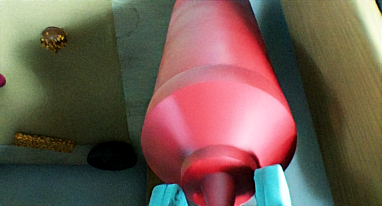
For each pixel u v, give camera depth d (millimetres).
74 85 560
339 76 176
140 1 414
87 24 444
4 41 466
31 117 646
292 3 235
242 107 154
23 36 459
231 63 172
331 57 184
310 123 234
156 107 165
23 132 698
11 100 594
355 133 162
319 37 198
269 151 161
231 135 153
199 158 149
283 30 285
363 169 155
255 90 156
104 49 487
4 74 530
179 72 176
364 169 154
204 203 163
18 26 443
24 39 464
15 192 826
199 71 165
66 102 605
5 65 511
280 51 290
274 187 131
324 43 192
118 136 728
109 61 510
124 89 576
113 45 480
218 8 241
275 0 305
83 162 846
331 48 185
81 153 799
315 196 224
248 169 149
